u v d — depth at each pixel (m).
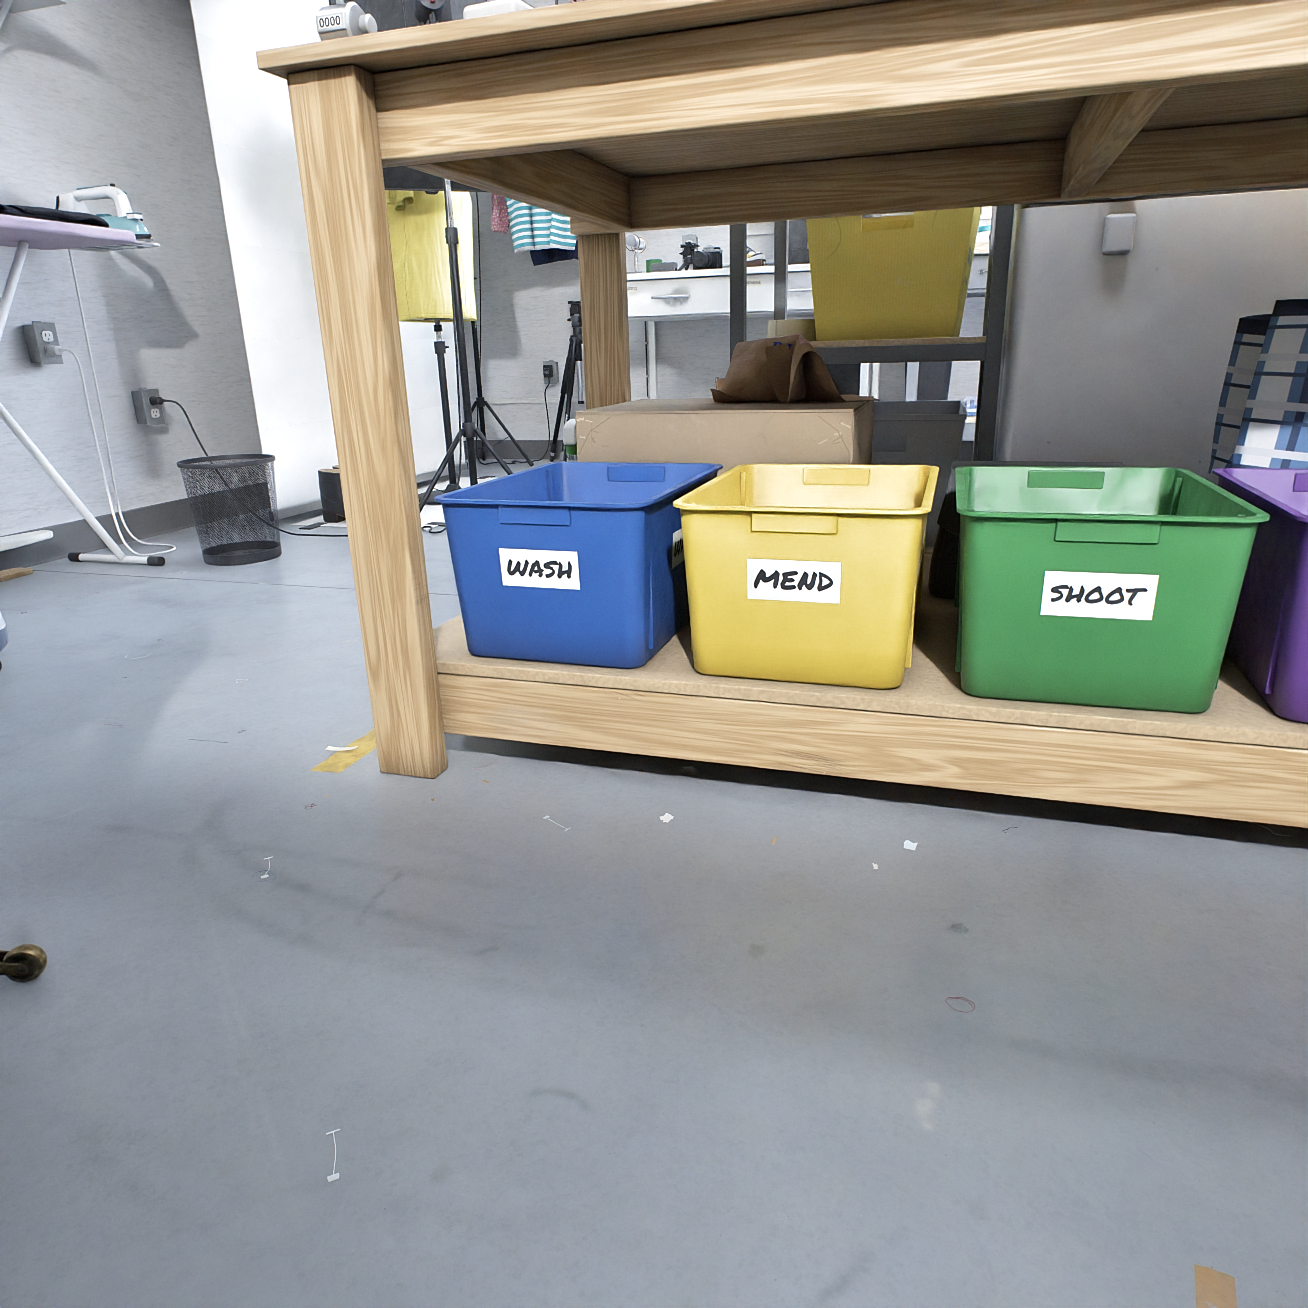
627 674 1.177
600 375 1.880
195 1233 0.617
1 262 2.556
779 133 1.394
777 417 1.432
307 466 3.300
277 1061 0.766
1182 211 1.636
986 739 1.048
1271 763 0.962
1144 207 1.651
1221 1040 0.758
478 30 0.926
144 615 2.132
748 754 1.147
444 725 1.278
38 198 2.645
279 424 3.149
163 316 3.085
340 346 1.104
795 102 0.911
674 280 3.886
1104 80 0.829
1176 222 1.643
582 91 0.969
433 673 1.241
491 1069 0.751
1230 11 0.788
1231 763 0.975
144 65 2.948
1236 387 1.495
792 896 0.973
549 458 4.942
